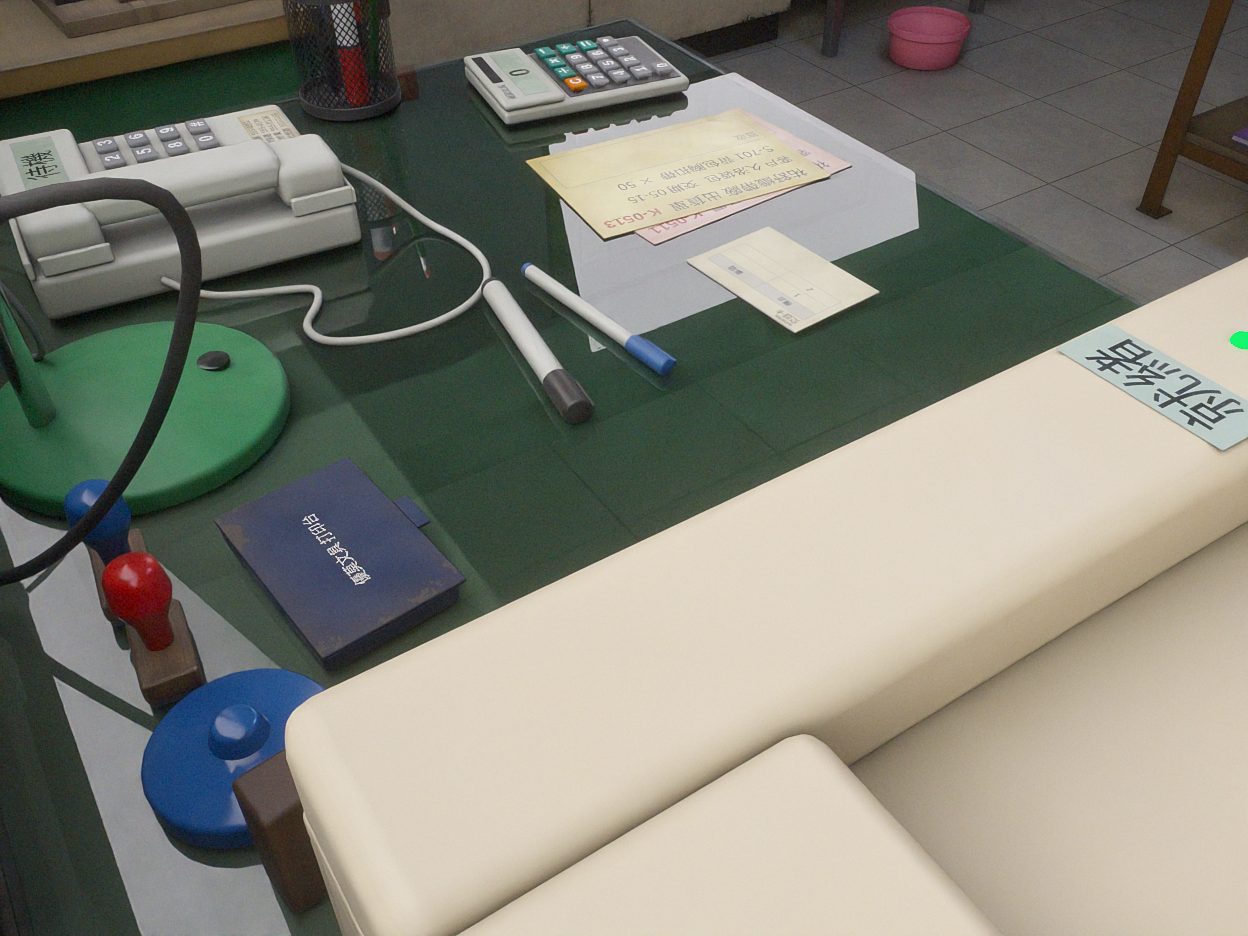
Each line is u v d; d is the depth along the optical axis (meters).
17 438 0.595
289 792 0.385
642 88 0.935
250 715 0.448
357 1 0.919
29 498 0.572
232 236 0.721
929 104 2.678
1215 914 0.208
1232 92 2.709
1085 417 0.260
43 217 0.670
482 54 0.967
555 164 0.859
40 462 0.581
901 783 0.228
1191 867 0.215
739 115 0.922
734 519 0.235
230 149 0.724
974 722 0.239
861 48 2.933
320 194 0.733
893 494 0.241
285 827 0.384
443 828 0.182
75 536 0.465
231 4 1.054
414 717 0.198
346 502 0.562
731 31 2.887
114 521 0.499
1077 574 0.234
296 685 0.476
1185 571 0.272
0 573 0.499
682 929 0.170
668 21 2.718
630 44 0.999
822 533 0.232
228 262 0.729
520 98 0.901
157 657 0.487
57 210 0.676
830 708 0.206
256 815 0.379
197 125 0.820
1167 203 2.316
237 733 0.442
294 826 0.387
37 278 0.680
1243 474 0.256
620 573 0.224
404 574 0.525
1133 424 0.258
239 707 0.451
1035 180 2.394
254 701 0.466
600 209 0.807
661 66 0.948
